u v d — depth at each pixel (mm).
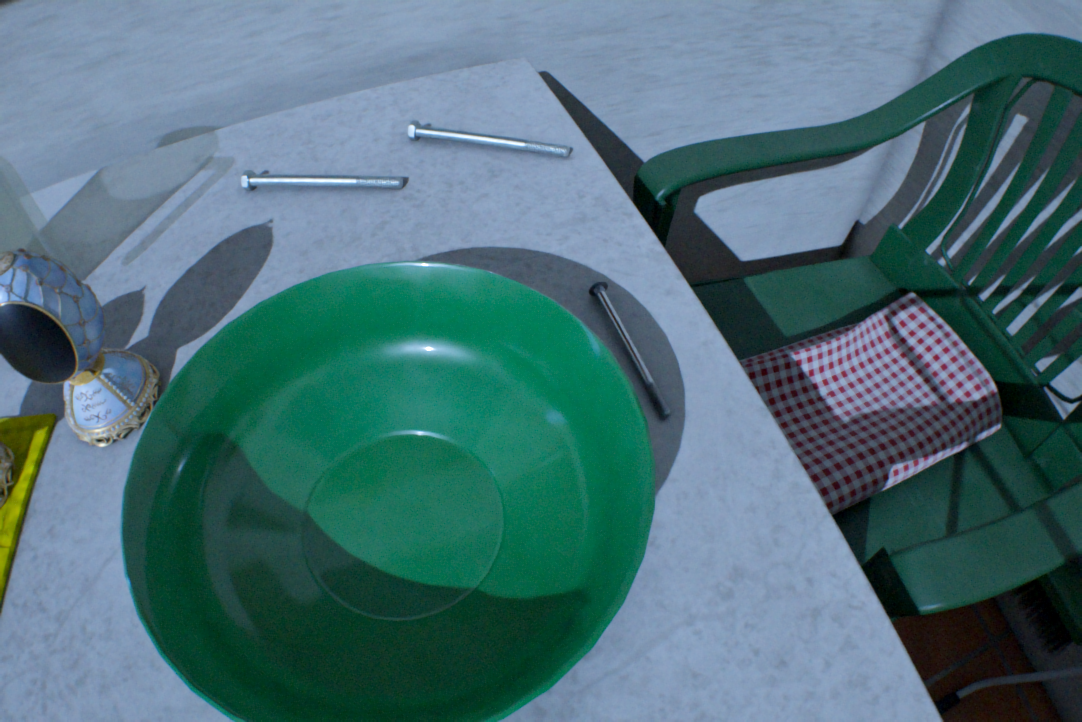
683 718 275
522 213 471
